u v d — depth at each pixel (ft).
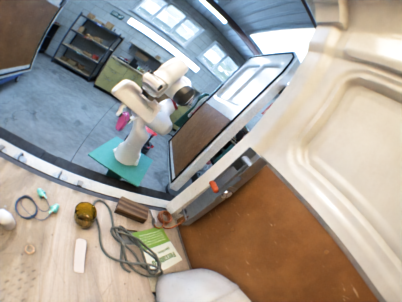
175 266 1.463
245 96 2.978
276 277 0.973
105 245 1.096
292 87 1.610
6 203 0.414
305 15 3.267
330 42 1.039
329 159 1.275
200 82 12.591
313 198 1.160
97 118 5.729
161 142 9.158
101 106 6.779
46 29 1.016
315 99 1.408
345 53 0.944
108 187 1.897
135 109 1.381
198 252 1.680
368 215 0.751
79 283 0.540
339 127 1.247
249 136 1.975
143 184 5.018
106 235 1.205
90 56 6.547
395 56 0.418
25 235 0.438
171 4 6.834
